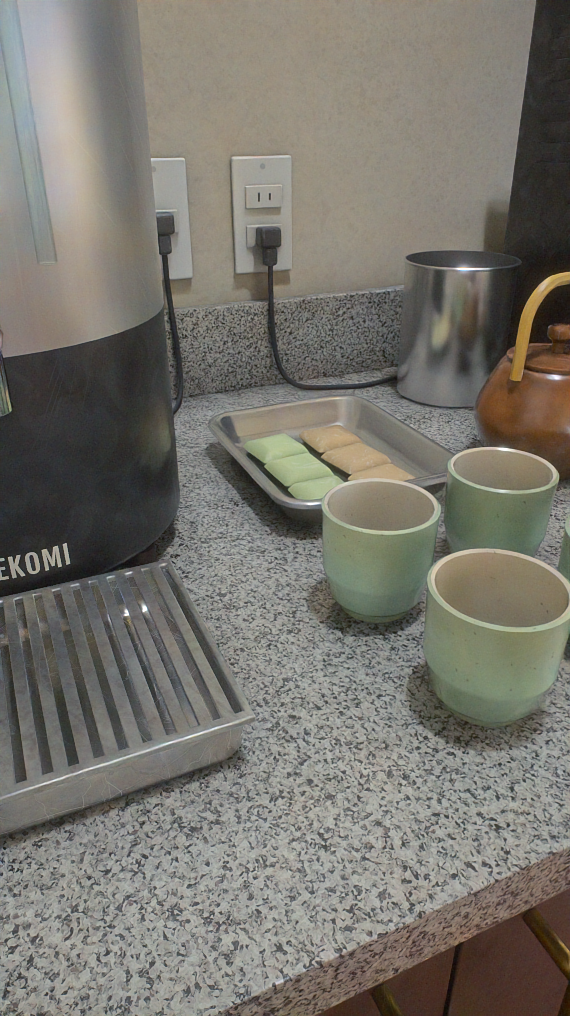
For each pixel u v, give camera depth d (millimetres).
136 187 401
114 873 292
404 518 458
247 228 771
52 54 329
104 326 397
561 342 593
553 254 741
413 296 750
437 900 281
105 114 363
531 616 379
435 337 746
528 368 583
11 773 301
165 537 534
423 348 760
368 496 459
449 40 780
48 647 416
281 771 338
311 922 273
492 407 604
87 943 267
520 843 303
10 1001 249
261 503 582
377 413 682
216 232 768
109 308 397
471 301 720
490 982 394
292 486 584
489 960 380
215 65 697
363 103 772
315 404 711
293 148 762
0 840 306
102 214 376
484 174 869
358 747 351
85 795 311
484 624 320
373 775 335
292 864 295
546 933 362
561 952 354
